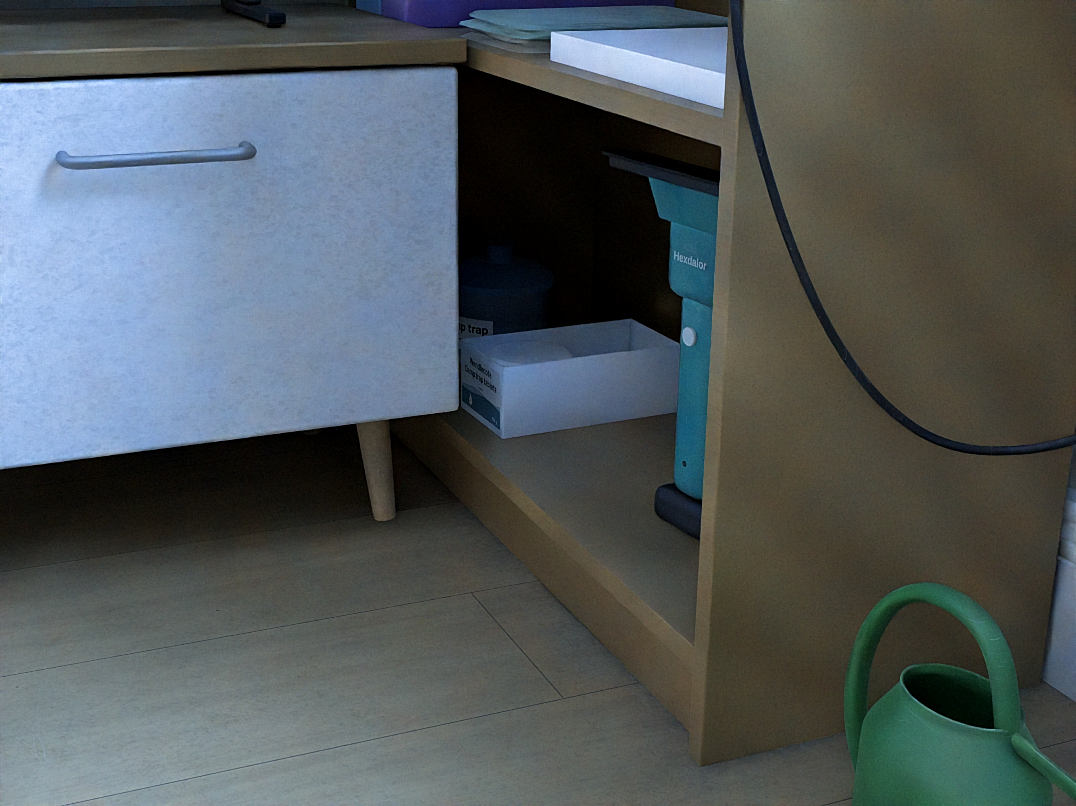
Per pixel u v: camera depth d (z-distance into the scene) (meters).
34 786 1.009
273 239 1.240
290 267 1.254
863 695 0.972
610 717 1.102
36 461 1.218
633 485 1.312
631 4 1.500
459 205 1.688
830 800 1.007
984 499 1.071
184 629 1.220
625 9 1.384
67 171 1.159
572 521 1.237
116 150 1.168
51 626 1.222
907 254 0.977
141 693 1.125
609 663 1.178
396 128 1.254
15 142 1.137
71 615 1.240
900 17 0.920
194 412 1.259
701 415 1.172
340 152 1.241
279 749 1.056
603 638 1.202
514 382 1.402
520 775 1.029
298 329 1.273
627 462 1.363
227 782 1.016
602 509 1.261
